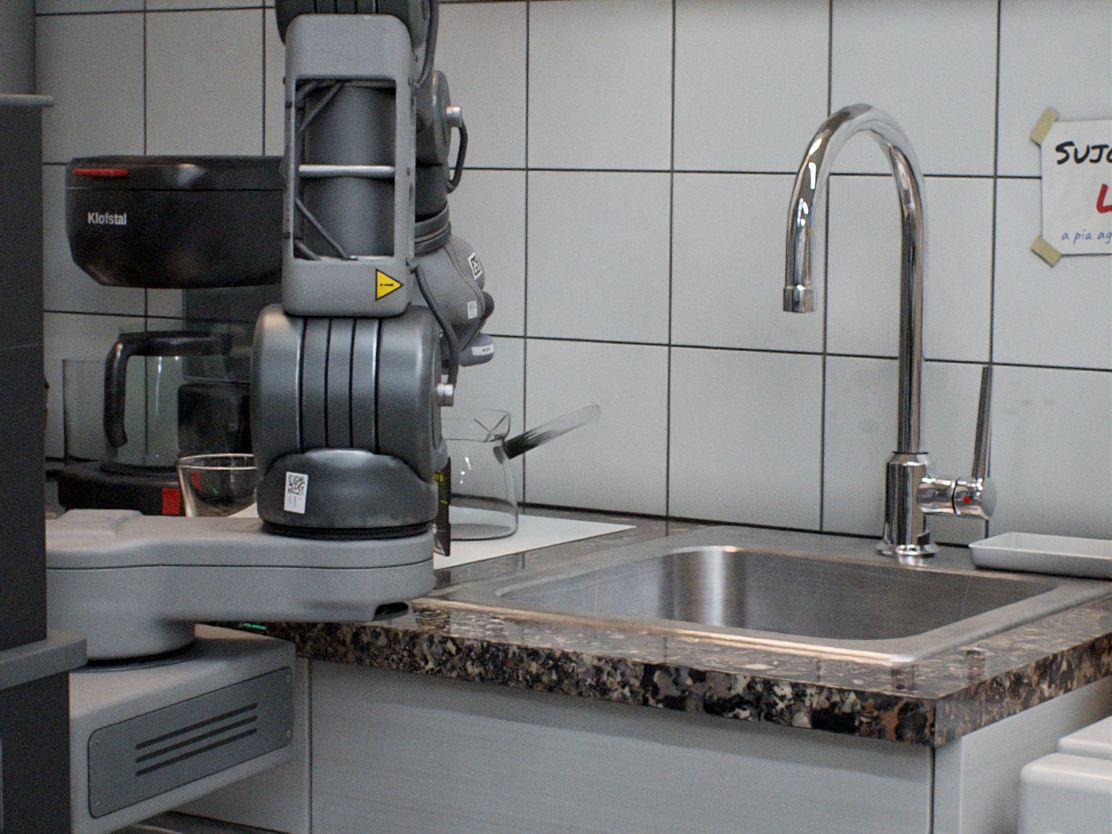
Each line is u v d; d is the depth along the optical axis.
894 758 1.669
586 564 2.094
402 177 1.654
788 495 2.304
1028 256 2.164
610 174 2.375
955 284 2.202
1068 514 2.165
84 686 1.591
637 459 2.385
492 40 2.432
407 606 1.716
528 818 1.826
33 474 1.463
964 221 2.192
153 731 1.591
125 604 1.646
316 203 1.668
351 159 1.660
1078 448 2.155
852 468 2.268
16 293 1.440
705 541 2.223
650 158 2.351
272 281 2.371
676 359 2.354
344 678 1.904
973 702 1.651
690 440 2.353
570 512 2.409
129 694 1.573
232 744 1.673
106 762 1.547
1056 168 2.142
